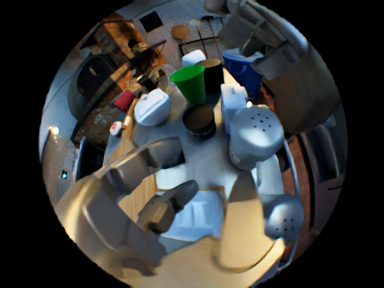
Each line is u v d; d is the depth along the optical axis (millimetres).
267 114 96
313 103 82
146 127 305
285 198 59
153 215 70
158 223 64
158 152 84
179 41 1248
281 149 309
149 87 262
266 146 85
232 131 111
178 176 207
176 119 277
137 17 465
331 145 238
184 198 99
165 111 238
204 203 149
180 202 98
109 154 327
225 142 208
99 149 1042
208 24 894
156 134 277
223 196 134
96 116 668
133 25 460
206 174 192
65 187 401
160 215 71
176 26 893
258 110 102
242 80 931
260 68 75
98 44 280
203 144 221
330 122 236
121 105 361
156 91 234
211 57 1644
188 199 103
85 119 638
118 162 56
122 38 415
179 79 228
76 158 654
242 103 132
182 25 886
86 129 770
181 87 201
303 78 77
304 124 136
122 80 536
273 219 52
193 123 188
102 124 800
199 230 124
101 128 850
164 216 73
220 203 121
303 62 53
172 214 83
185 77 233
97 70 363
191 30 1030
